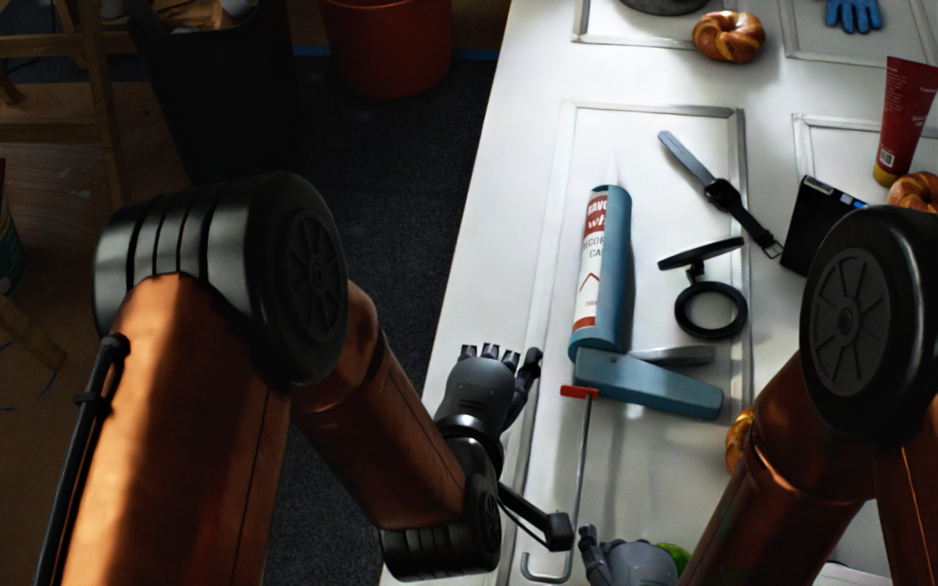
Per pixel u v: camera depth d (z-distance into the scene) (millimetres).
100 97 2288
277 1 2321
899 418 369
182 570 361
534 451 1080
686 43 1498
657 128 1385
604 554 794
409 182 2475
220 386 406
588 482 1050
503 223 1293
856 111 1382
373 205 2436
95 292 446
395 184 2475
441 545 680
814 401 421
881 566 951
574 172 1342
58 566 360
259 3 2146
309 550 1874
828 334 410
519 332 1182
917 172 1256
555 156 1361
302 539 1890
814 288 429
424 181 2473
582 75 1470
